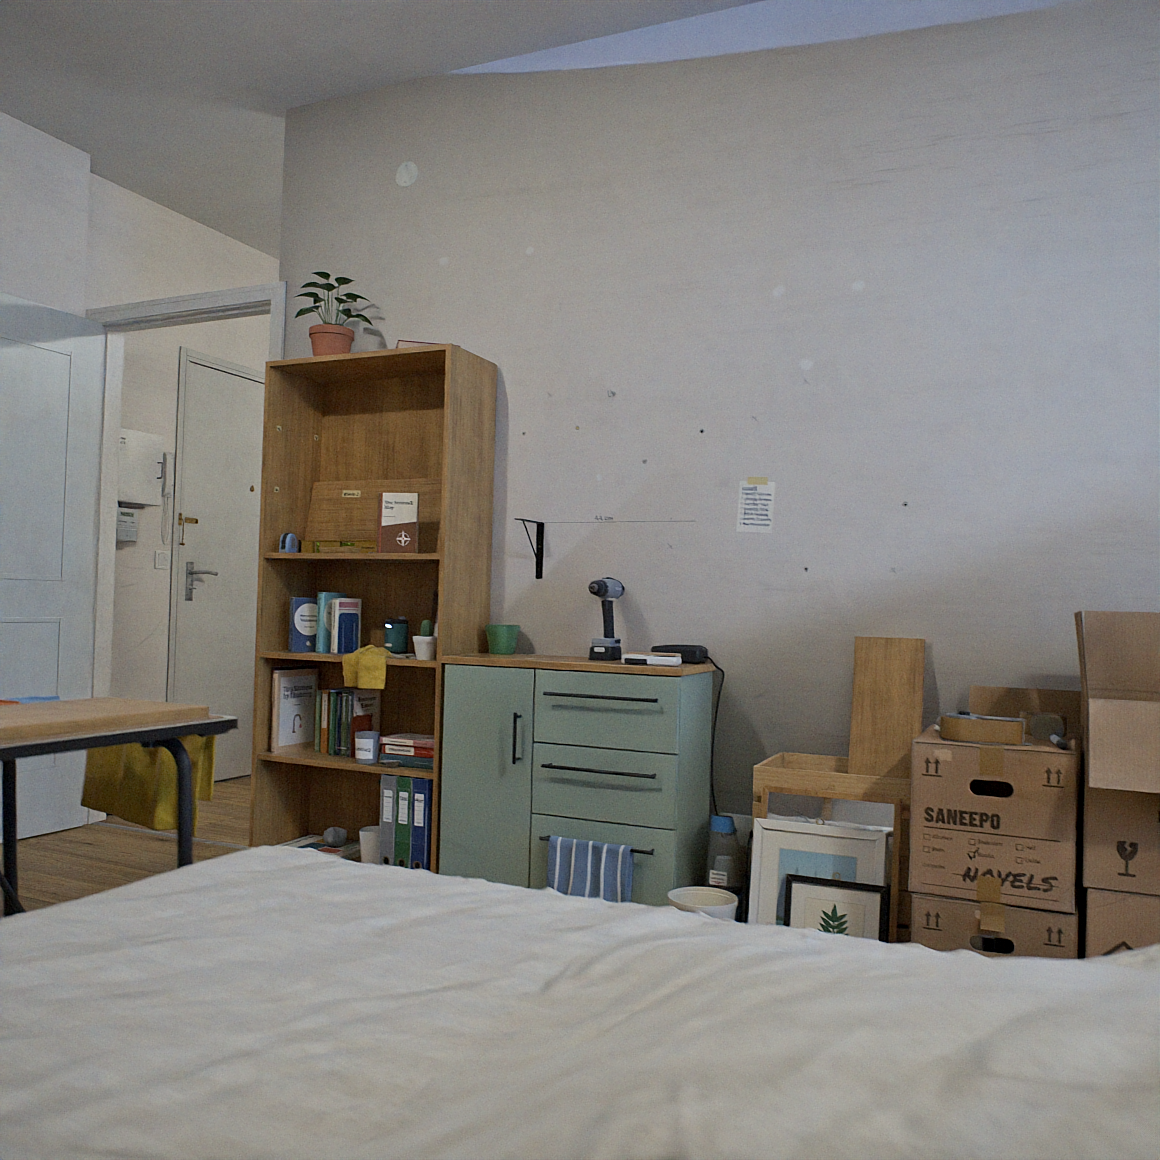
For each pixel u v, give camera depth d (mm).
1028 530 2647
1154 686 2351
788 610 2901
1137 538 2541
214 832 3999
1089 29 2624
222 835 3953
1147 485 2535
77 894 3117
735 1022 591
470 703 2954
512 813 2885
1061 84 2648
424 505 3336
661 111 3116
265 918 1140
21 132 3873
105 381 4120
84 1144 658
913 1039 513
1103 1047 474
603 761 2775
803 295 2914
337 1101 725
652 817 2711
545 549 3229
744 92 3008
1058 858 2084
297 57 3375
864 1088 482
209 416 4992
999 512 2677
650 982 908
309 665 3507
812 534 2880
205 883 1266
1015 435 2668
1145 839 2020
